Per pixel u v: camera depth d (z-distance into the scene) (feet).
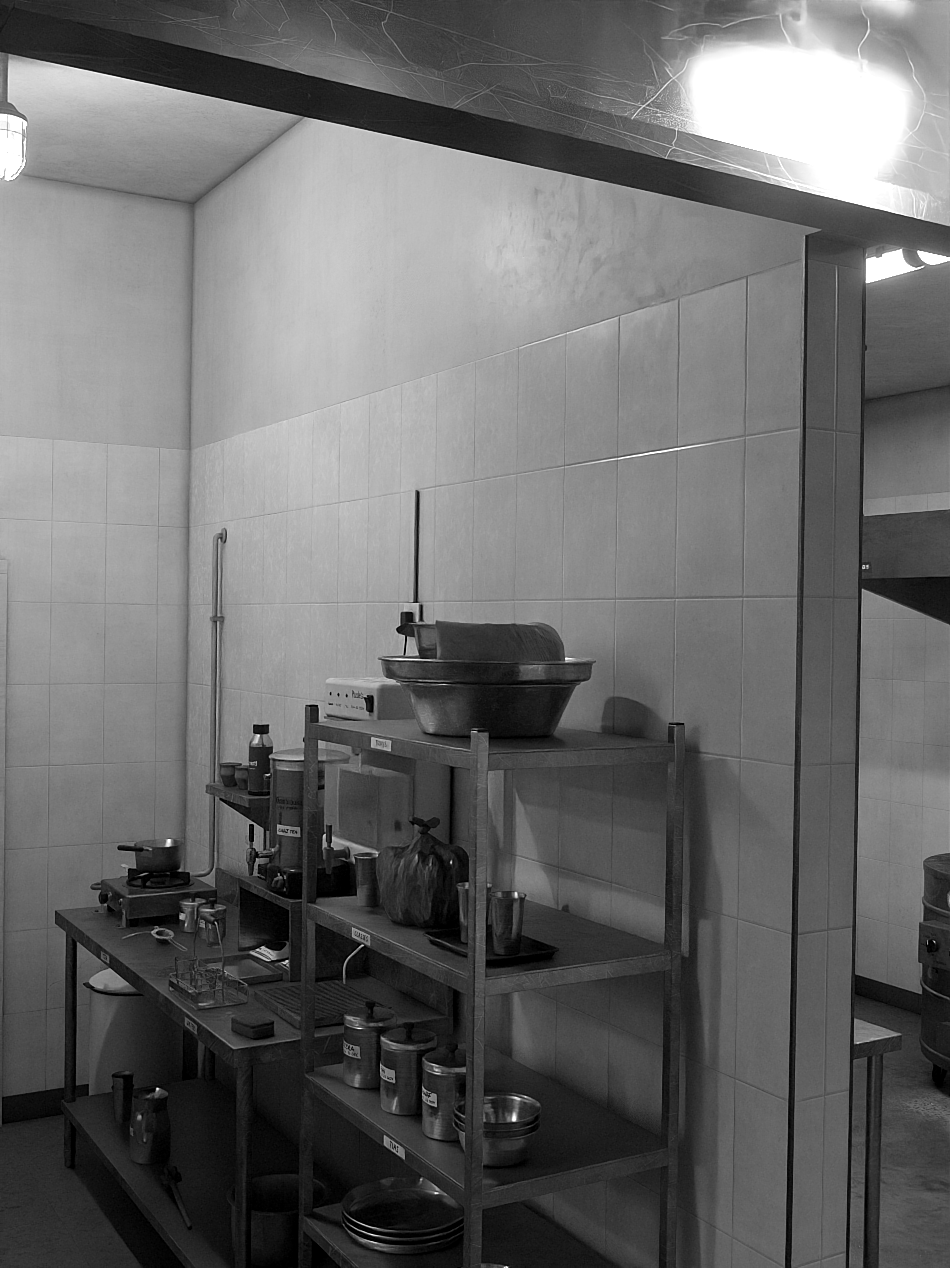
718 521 8.570
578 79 2.351
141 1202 12.487
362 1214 9.770
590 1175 8.331
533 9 2.303
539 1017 10.272
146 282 17.020
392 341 12.475
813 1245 8.069
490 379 10.974
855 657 8.177
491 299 10.972
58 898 16.564
